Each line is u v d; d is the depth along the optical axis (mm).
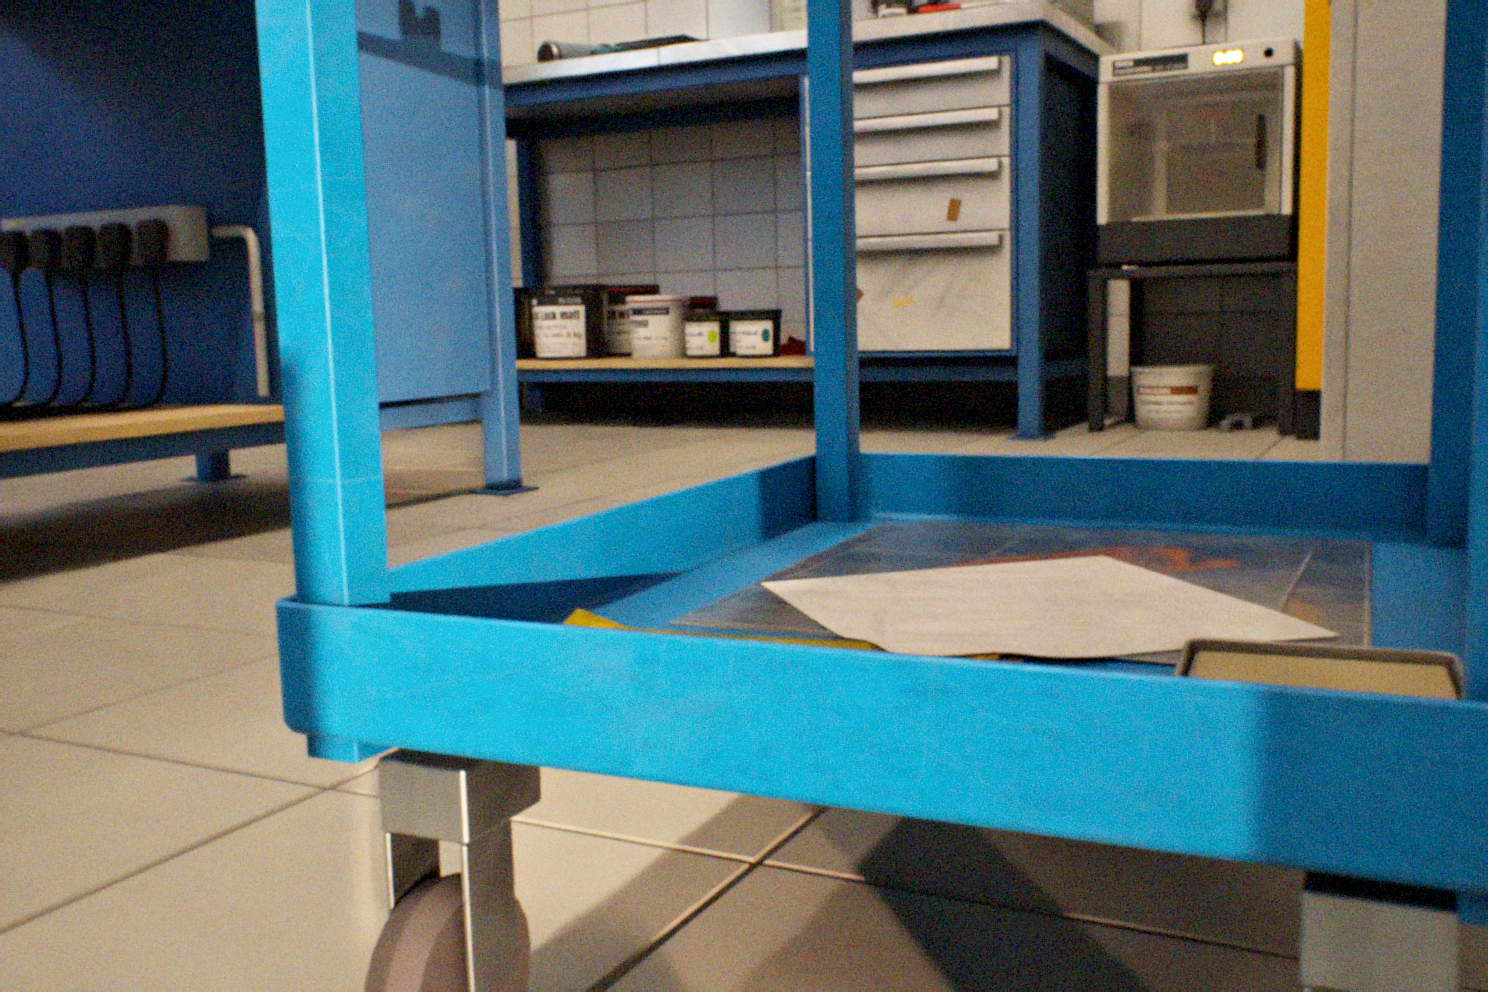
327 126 481
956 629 615
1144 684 372
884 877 710
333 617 490
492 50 2230
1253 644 505
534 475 2558
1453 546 795
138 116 2026
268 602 1455
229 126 1947
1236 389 3389
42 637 1318
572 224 4205
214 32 1938
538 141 4222
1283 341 2903
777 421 3655
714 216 3982
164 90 1995
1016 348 2962
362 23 1988
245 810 833
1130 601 662
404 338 2090
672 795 839
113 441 1689
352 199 493
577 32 4112
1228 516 872
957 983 597
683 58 3184
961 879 705
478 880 511
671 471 2563
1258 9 3265
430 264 2137
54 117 2107
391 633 479
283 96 480
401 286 2080
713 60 3171
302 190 482
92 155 2079
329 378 487
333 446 490
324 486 494
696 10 3927
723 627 644
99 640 1299
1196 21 3330
